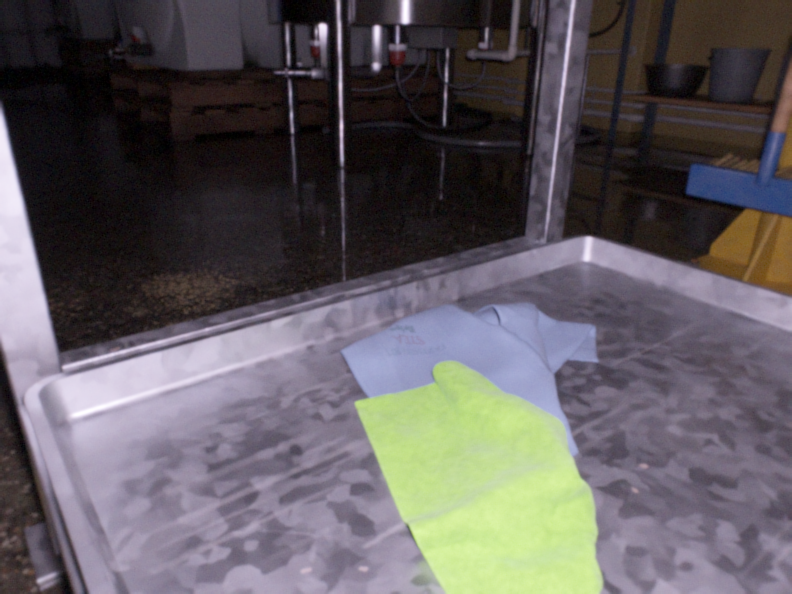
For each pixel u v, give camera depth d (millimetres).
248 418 513
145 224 1626
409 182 2123
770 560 383
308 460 464
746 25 2790
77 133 2963
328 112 3240
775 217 1216
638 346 641
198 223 1642
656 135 3120
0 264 488
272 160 2439
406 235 1573
